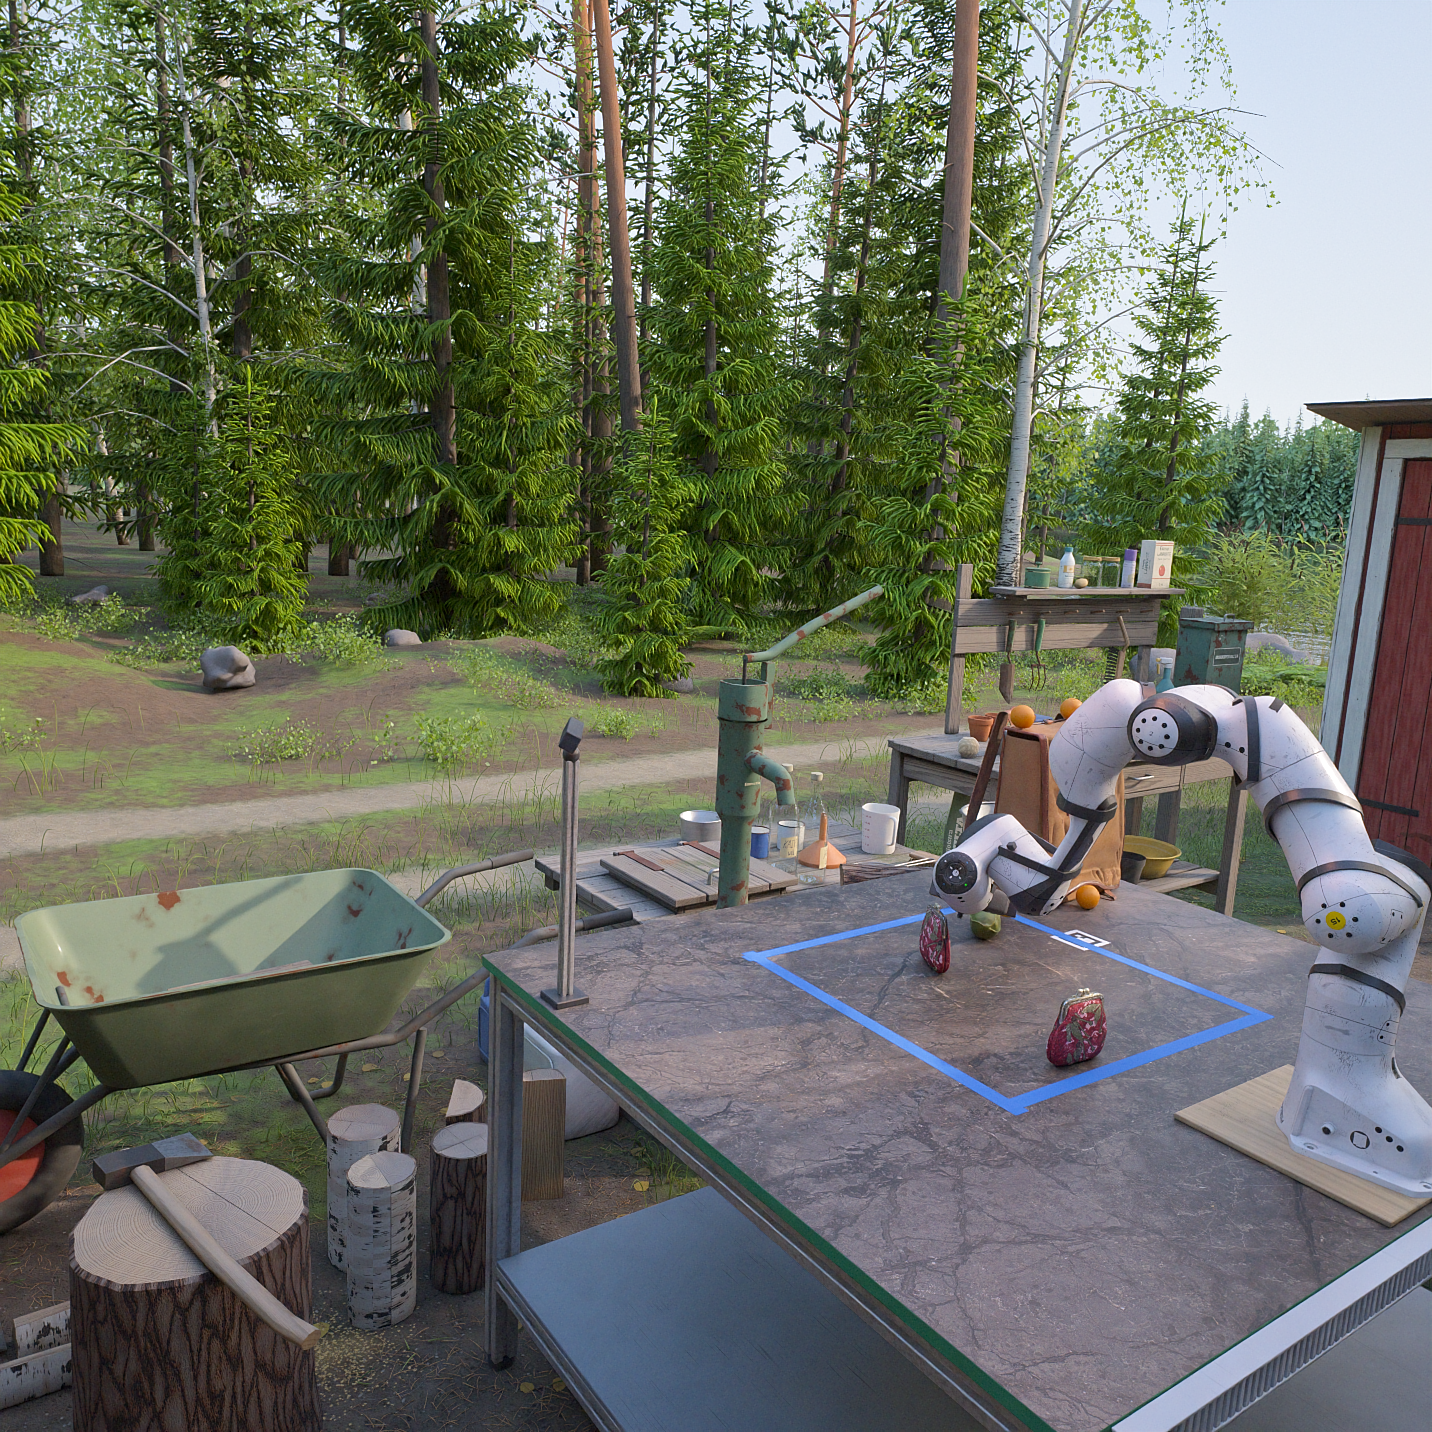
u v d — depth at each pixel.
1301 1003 2.042
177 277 15.145
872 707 9.640
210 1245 1.802
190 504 13.274
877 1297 1.247
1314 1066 1.547
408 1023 2.751
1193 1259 1.312
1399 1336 2.055
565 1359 1.920
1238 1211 1.409
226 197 15.098
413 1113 2.767
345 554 22.161
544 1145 2.703
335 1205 2.424
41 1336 2.160
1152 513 13.151
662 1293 2.072
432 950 2.668
